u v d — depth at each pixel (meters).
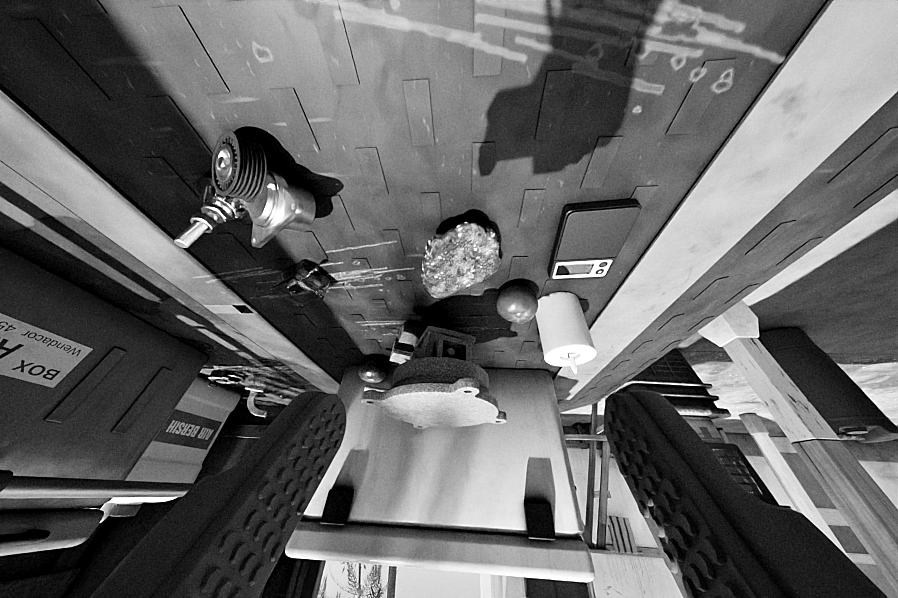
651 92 0.210
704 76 0.200
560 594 5.559
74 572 0.791
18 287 0.401
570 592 5.568
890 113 0.214
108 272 0.432
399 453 0.559
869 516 0.795
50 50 0.206
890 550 0.755
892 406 2.793
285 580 0.751
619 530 3.380
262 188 0.245
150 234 0.359
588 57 0.195
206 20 0.189
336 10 0.182
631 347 0.551
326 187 0.290
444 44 0.193
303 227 0.284
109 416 0.501
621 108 0.220
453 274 0.326
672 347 0.627
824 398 1.448
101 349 0.491
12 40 0.203
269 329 0.564
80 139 0.261
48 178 0.298
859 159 0.246
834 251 1.202
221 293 0.464
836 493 0.866
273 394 0.974
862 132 0.225
